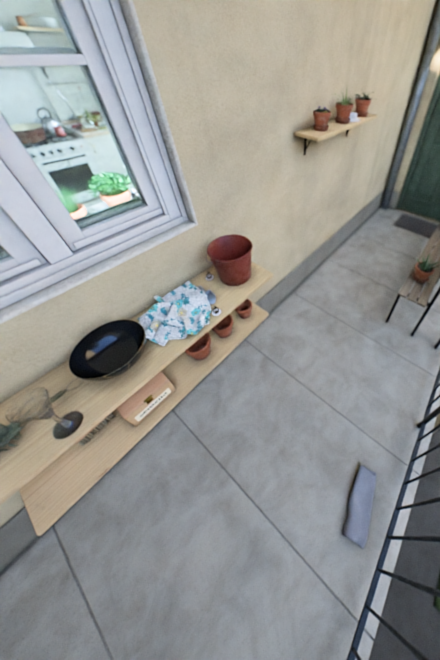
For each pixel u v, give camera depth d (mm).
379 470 1369
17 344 781
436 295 1675
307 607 1029
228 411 1557
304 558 1126
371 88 1936
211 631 979
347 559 1129
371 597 996
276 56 1107
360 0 1402
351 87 1702
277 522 1207
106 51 710
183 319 1029
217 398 1611
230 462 1371
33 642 947
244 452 1406
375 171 2831
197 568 1093
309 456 1404
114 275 935
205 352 1311
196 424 1499
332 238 2589
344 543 1164
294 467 1365
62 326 864
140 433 1092
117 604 1017
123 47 733
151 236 1039
